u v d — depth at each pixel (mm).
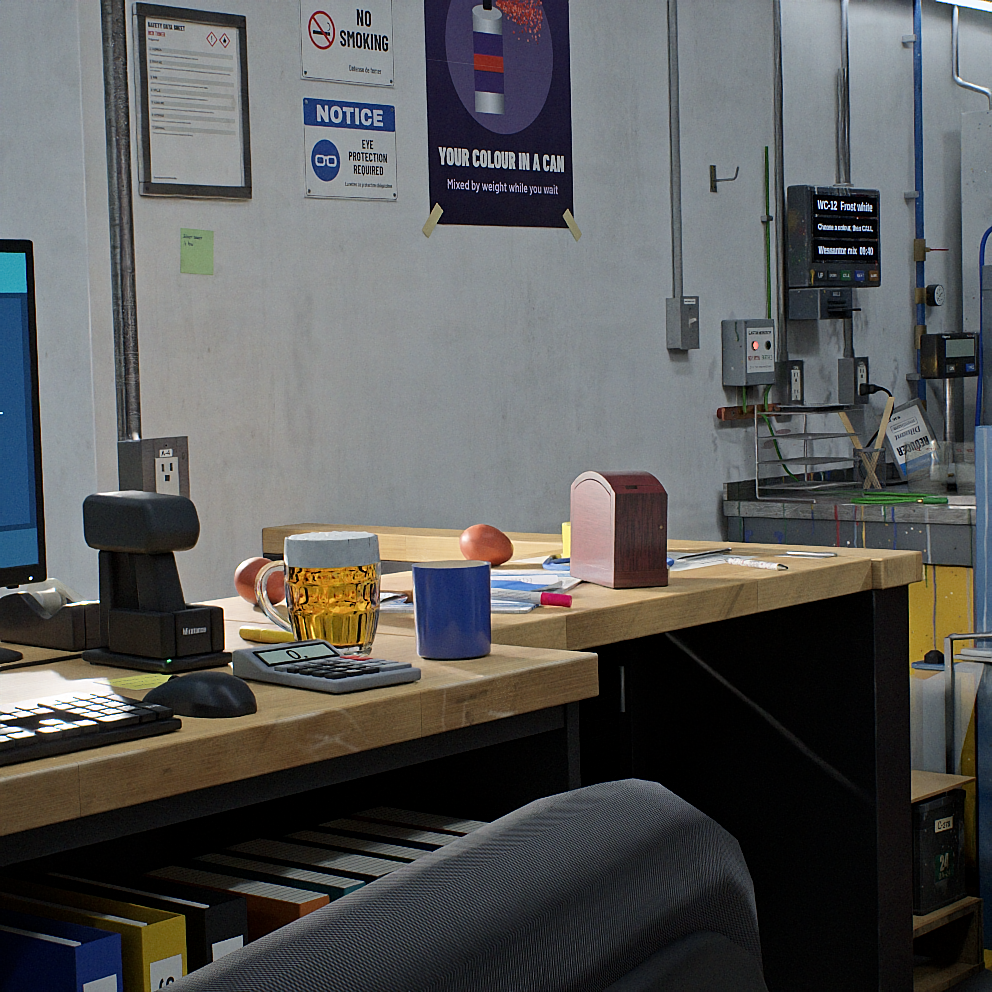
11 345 2092
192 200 3802
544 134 4533
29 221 3715
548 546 3540
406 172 4219
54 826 1790
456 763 2401
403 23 4201
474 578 2273
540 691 2231
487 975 448
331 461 4083
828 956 3265
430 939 445
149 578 2277
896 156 5637
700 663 3371
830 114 5388
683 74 4909
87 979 1847
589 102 4651
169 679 2023
